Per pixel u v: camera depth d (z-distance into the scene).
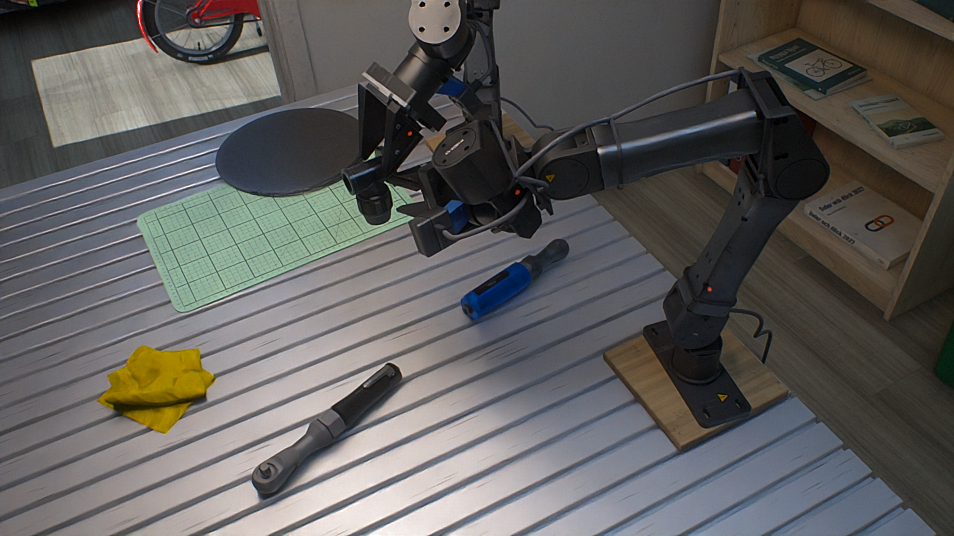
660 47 2.424
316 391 1.160
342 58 1.922
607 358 1.163
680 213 2.522
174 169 1.581
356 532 0.997
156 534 1.006
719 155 0.849
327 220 1.439
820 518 0.980
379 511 1.015
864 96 2.168
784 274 2.304
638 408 1.112
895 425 1.915
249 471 1.067
